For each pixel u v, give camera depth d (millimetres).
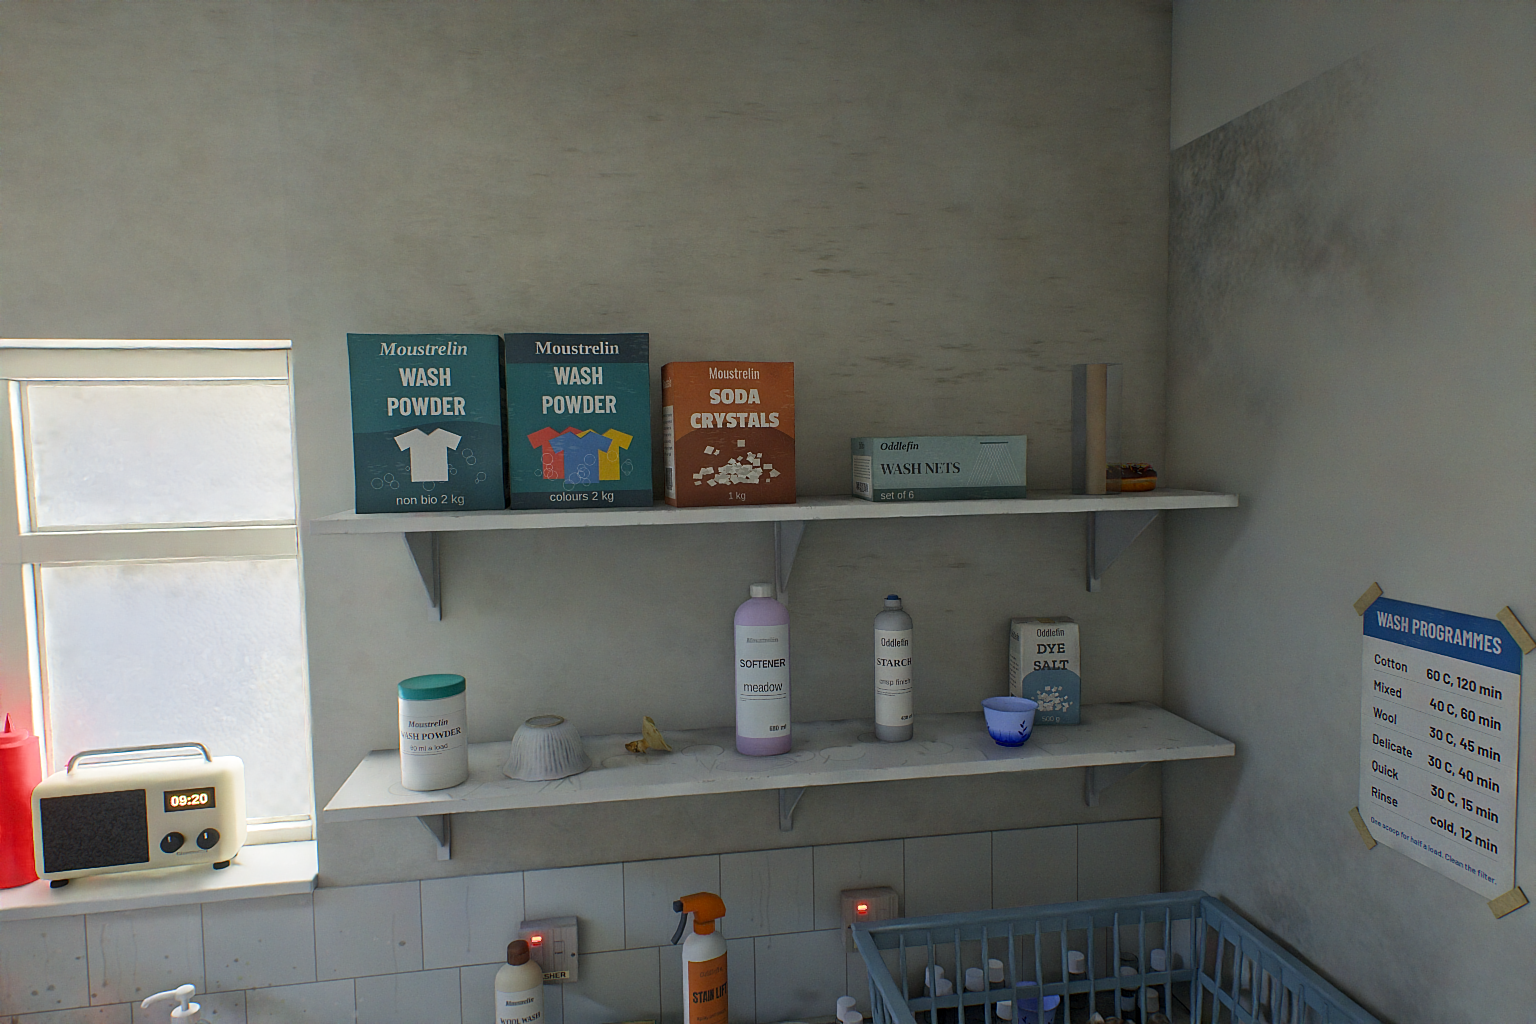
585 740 1490
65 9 1335
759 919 1572
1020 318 1581
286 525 1568
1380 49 1169
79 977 1414
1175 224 1592
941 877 1617
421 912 1485
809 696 1568
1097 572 1605
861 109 1517
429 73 1413
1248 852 1454
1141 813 1677
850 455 1552
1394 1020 1191
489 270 1445
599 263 1469
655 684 1527
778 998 1586
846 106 1513
